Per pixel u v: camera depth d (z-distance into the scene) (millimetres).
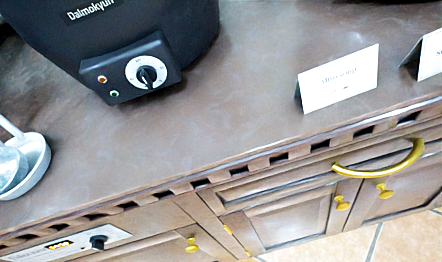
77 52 336
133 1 300
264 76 379
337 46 372
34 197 374
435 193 733
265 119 336
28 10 296
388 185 602
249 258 989
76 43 324
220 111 365
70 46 329
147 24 324
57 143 427
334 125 305
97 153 388
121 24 312
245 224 618
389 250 882
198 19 376
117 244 568
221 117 359
